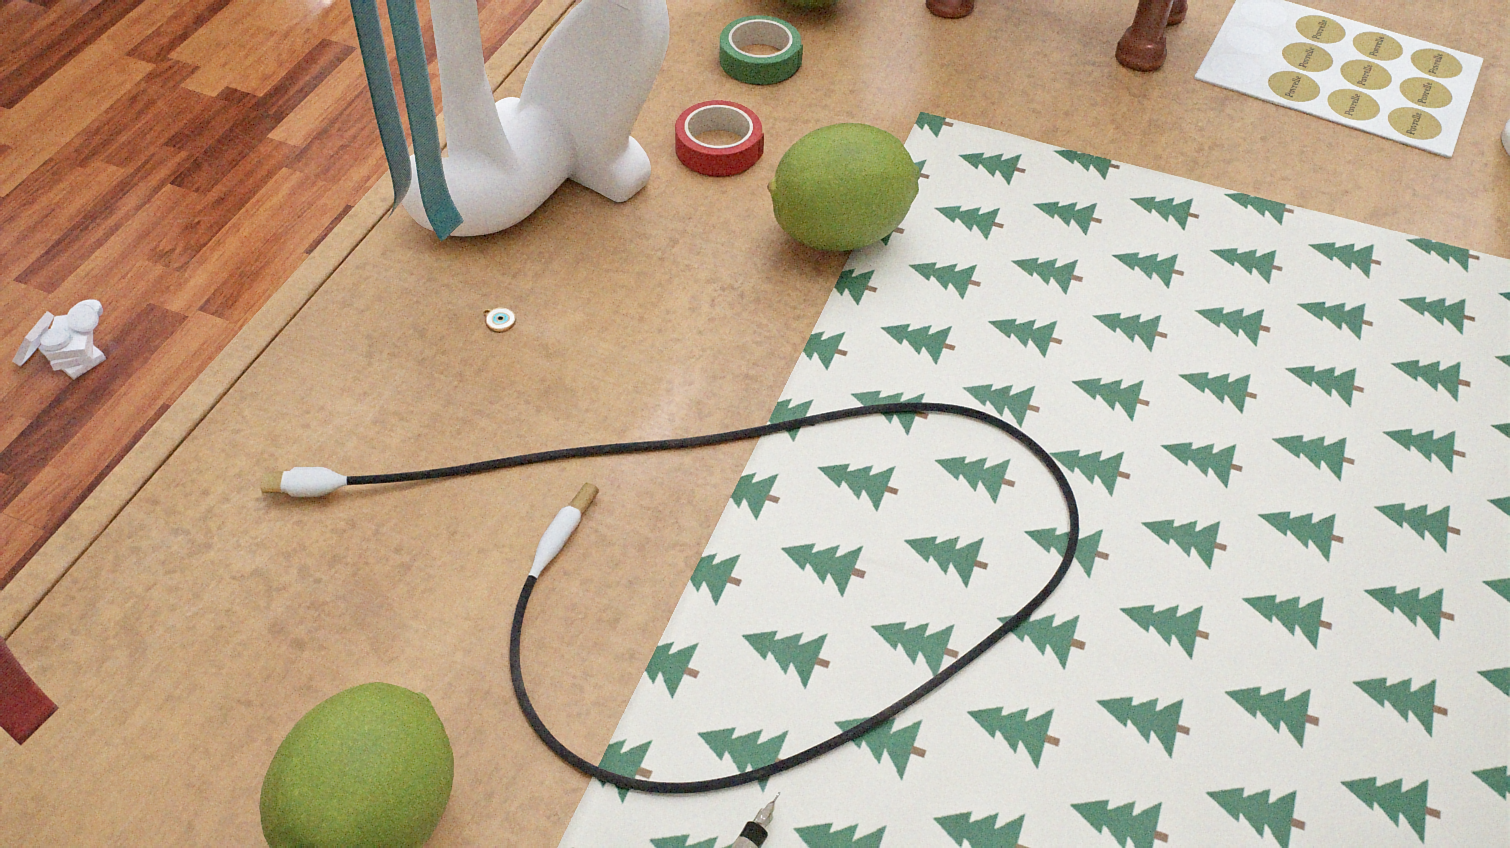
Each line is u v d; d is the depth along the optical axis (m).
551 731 0.527
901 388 0.641
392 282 0.676
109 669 0.539
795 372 0.645
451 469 0.599
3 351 1.850
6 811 0.501
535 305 0.669
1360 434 0.631
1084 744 0.529
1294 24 0.830
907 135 0.757
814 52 0.803
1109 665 0.551
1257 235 0.714
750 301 0.674
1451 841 0.508
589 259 0.690
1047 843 0.504
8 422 1.774
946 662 0.550
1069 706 0.539
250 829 0.500
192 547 0.575
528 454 0.606
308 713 0.472
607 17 0.629
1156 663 0.552
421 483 0.599
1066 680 0.546
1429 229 0.720
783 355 0.652
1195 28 0.828
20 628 0.549
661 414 0.628
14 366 1.834
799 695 0.539
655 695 0.537
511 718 0.530
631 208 0.714
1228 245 0.708
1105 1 0.843
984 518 0.595
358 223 0.701
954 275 0.689
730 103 0.747
